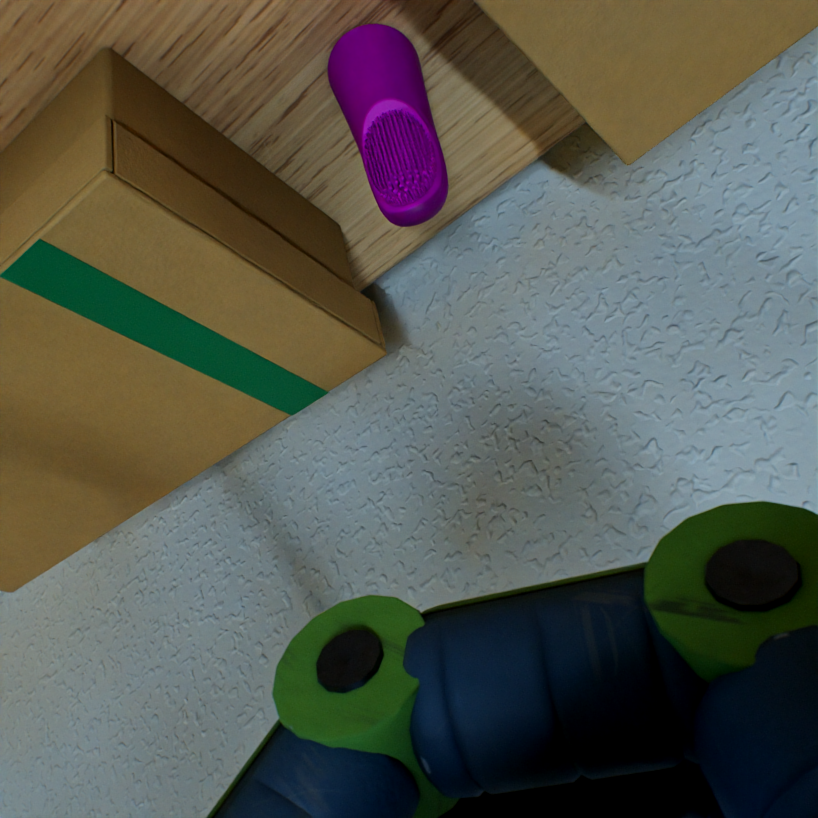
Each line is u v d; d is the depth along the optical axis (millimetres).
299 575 298
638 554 218
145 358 220
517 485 249
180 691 320
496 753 62
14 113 212
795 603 57
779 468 202
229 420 252
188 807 298
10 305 194
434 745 63
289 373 238
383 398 298
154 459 261
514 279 275
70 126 197
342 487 297
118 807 323
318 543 296
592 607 63
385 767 63
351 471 297
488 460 259
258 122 229
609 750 60
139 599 356
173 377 229
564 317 257
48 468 254
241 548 323
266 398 246
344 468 300
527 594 67
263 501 323
